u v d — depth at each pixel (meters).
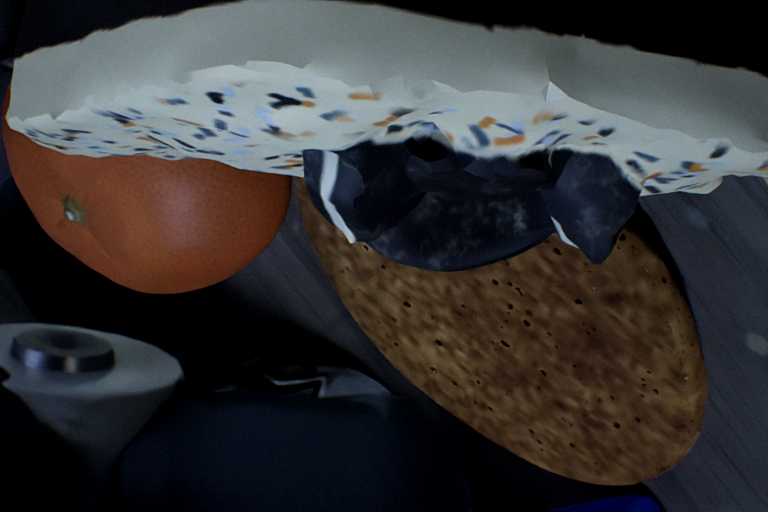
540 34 0.224
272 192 0.356
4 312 0.486
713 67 0.233
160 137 0.250
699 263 0.323
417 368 0.373
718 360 0.334
